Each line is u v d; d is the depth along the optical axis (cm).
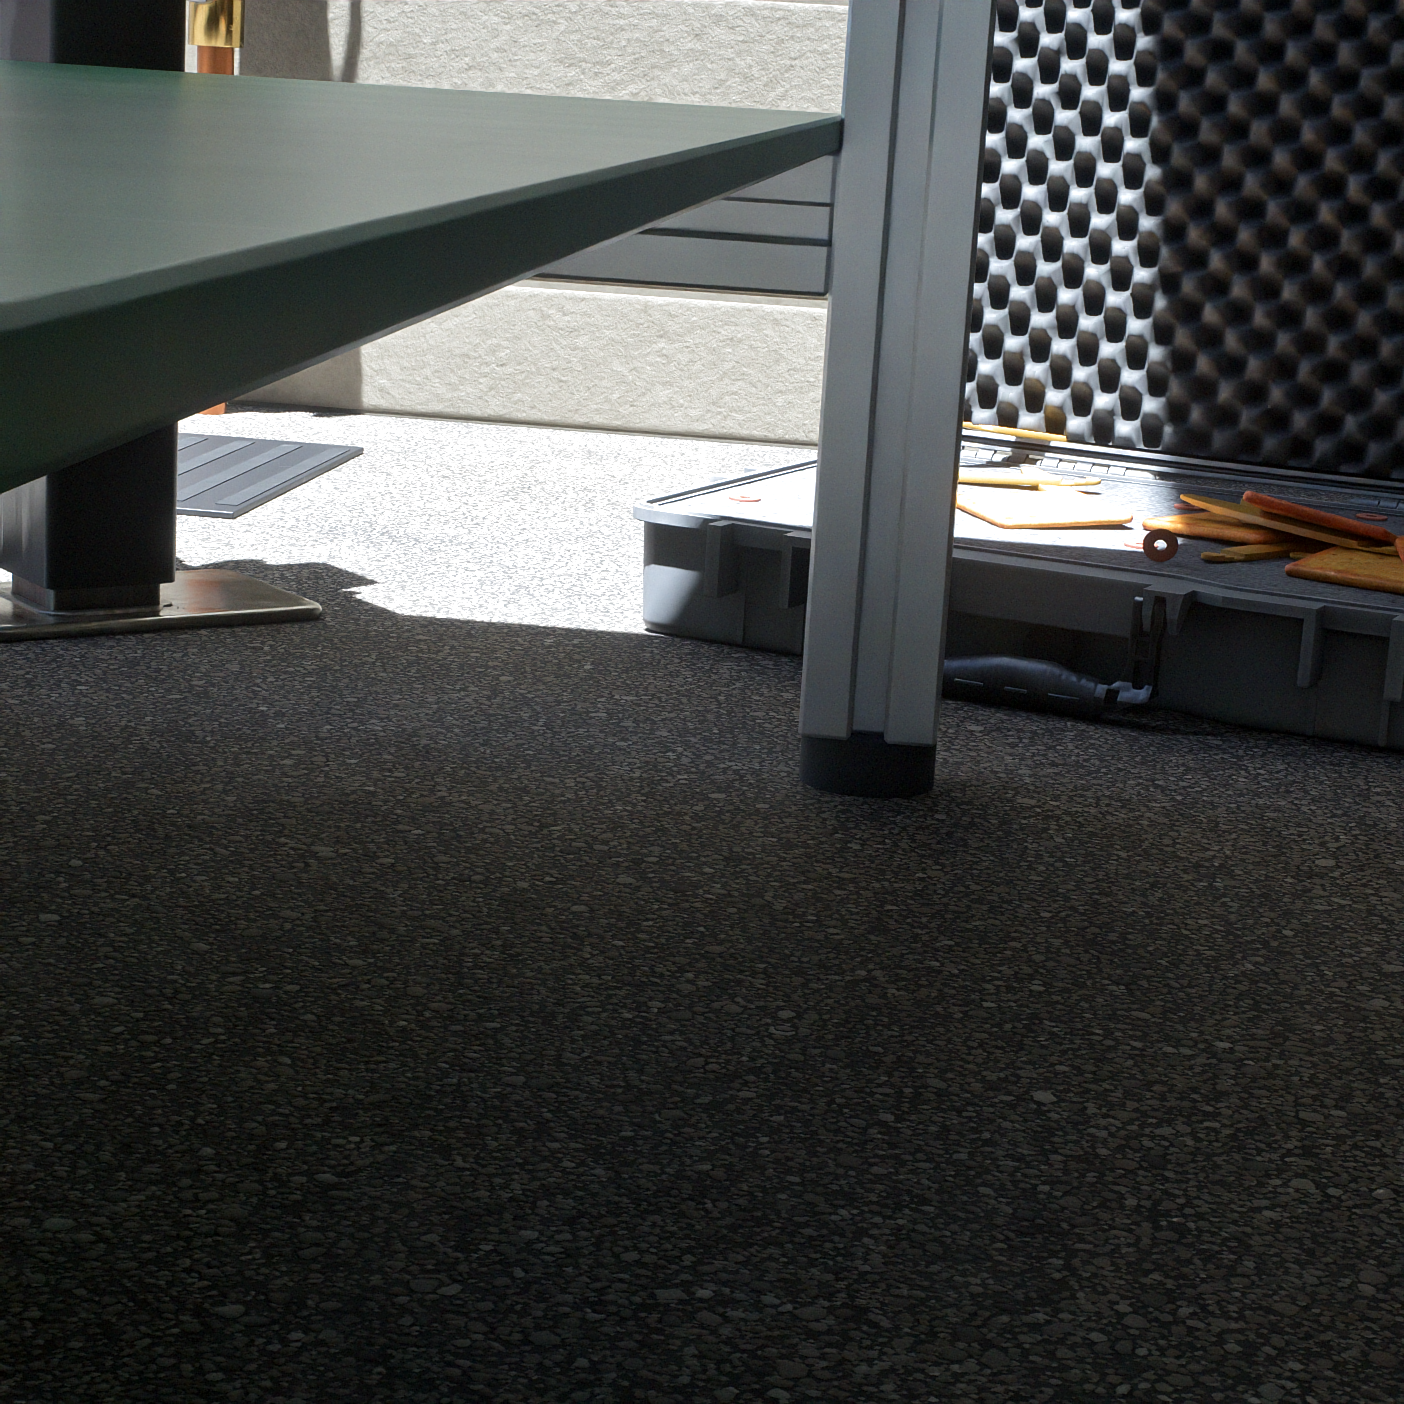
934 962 84.1
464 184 35.9
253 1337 57.4
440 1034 75.5
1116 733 115.1
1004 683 117.7
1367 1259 64.6
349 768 102.3
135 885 86.9
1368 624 113.1
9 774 98.7
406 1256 61.7
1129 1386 57.6
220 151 40.9
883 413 100.8
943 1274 62.4
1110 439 148.8
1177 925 89.3
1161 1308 61.4
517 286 194.5
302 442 179.7
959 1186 67.4
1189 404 146.7
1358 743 115.4
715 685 119.4
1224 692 117.1
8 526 125.0
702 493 133.1
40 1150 66.2
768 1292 61.0
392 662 120.0
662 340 193.8
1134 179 148.5
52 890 85.9
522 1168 66.8
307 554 143.6
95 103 59.7
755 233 100.0
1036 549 123.4
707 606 127.5
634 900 88.4
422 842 93.4
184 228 25.2
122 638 121.5
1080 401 149.6
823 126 89.6
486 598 135.1
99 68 100.5
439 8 191.3
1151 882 93.9
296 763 102.5
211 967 79.8
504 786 101.1
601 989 79.9
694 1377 56.8
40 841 90.9
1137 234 147.8
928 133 98.6
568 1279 61.0
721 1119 70.7
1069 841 98.4
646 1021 77.5
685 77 190.0
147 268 20.9
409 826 95.2
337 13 192.3
